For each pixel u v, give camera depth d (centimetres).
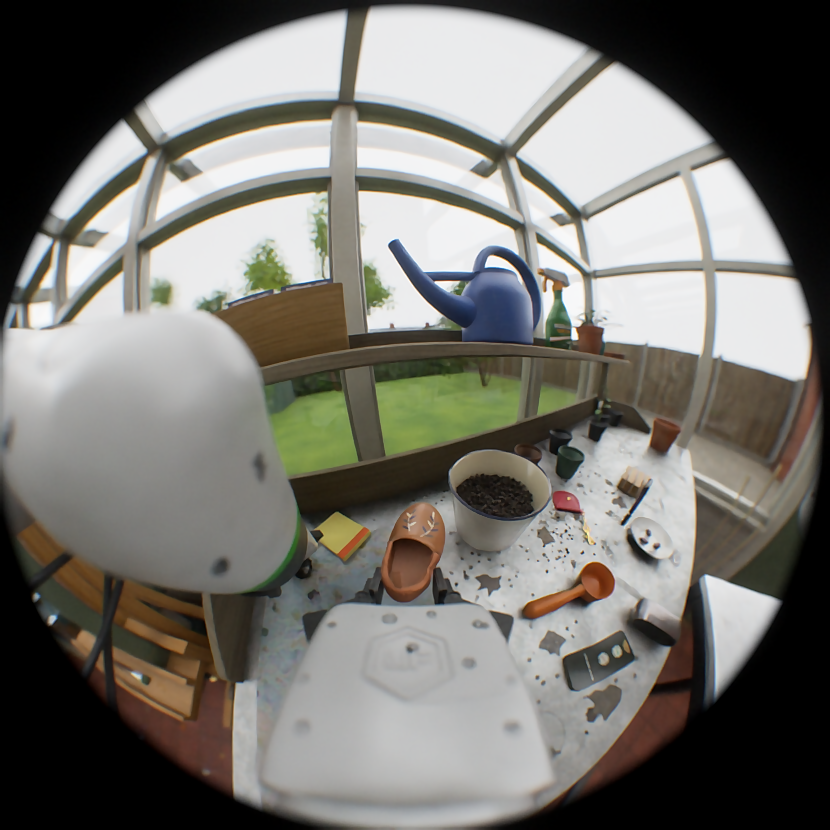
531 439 52.7
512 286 19.8
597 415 55.1
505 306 20.7
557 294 30.1
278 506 6.7
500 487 31.2
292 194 19.2
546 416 52.0
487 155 22.6
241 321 12.0
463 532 26.4
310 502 34.7
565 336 32.6
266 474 5.6
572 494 30.8
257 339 13.3
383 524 33.3
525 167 23.1
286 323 13.9
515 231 38.5
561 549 20.8
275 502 6.4
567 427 61.4
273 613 14.1
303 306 13.9
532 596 15.6
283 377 13.7
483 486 31.3
